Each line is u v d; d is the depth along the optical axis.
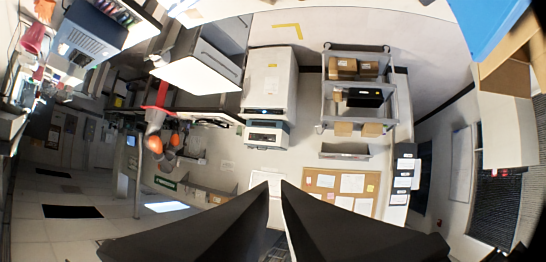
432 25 1.061
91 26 0.391
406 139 1.724
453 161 1.968
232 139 2.582
